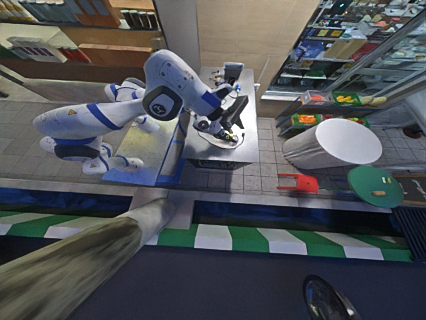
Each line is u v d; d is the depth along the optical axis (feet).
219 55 4.119
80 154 1.198
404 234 4.889
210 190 5.854
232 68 3.896
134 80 1.689
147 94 0.837
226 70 3.689
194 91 0.847
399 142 7.249
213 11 3.056
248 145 3.074
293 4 2.851
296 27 3.262
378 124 6.993
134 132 3.607
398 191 3.785
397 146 7.130
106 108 1.029
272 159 6.599
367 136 4.539
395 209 5.300
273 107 6.713
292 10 2.950
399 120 7.496
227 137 1.190
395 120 7.663
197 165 4.871
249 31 3.413
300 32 3.362
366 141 4.446
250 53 3.991
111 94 1.772
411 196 4.612
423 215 5.185
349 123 4.773
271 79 4.930
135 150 3.368
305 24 3.190
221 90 0.872
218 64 4.439
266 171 6.312
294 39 3.532
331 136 4.500
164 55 0.695
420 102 4.659
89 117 0.933
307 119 5.732
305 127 5.889
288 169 6.387
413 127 7.745
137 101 1.161
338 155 4.183
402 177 4.878
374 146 4.366
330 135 4.517
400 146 7.136
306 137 5.195
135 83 1.692
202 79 4.069
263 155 6.686
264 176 6.207
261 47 3.794
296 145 5.757
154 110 0.892
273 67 4.419
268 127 7.472
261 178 6.157
